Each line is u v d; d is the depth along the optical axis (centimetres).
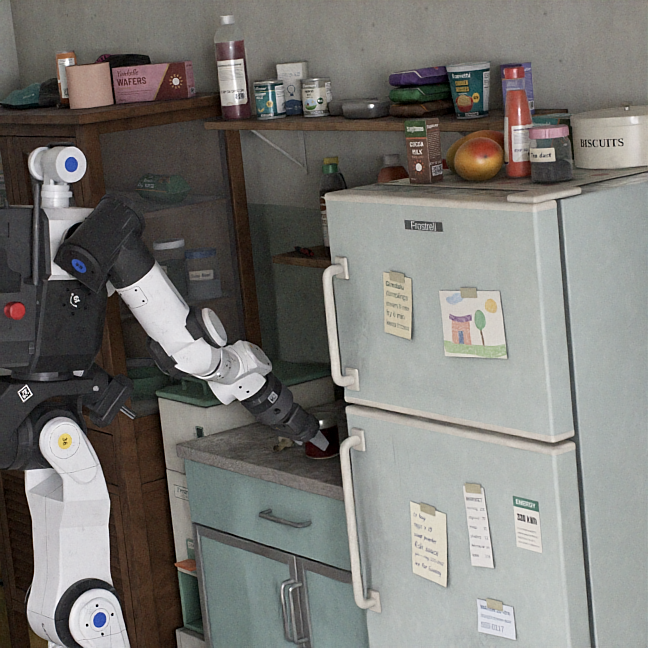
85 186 428.8
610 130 318.0
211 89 467.2
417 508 323.4
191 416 422.6
